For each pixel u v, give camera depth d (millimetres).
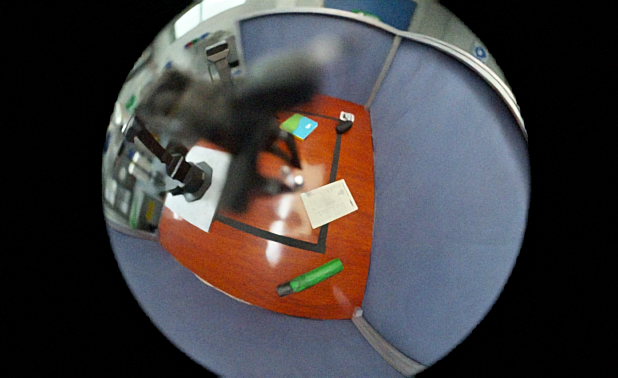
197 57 824
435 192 228
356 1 370
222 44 230
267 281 351
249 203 104
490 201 79
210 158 500
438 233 187
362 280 386
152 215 734
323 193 515
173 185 363
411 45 276
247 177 113
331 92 809
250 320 214
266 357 90
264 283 346
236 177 89
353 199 521
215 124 74
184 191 405
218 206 97
